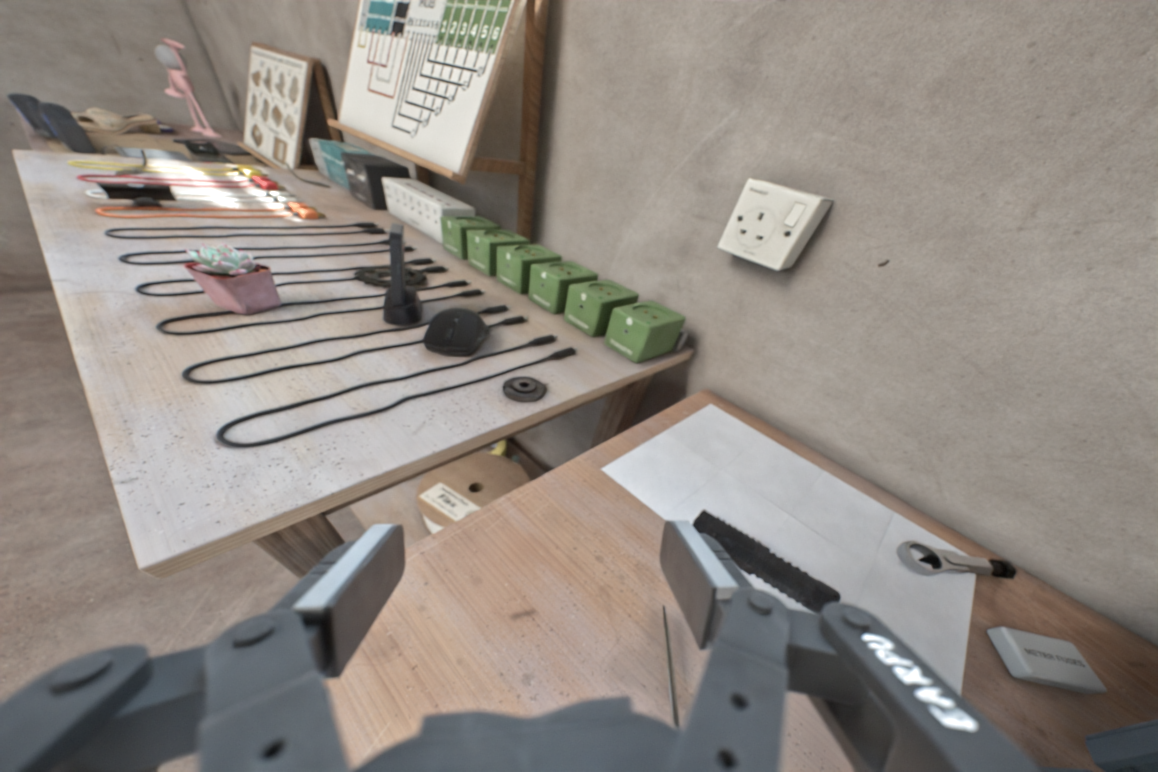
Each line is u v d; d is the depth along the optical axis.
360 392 0.370
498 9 0.470
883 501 0.475
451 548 0.320
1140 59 0.252
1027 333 0.346
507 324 0.531
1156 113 0.257
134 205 0.609
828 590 0.325
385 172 0.797
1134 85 0.258
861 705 0.077
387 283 0.548
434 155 0.570
